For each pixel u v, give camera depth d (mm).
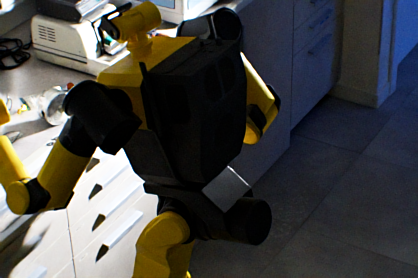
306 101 4414
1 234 2701
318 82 4479
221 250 3834
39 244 2844
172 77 2160
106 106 2126
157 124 2199
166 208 2431
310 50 4277
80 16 3034
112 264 3301
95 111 2118
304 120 4608
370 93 4660
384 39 4534
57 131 2843
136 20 2256
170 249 2538
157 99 2219
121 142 2150
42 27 3105
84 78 3097
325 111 4672
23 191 2230
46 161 2211
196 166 2254
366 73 4629
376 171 4260
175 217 2409
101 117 2111
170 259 2534
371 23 4479
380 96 4673
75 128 2146
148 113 2208
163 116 2234
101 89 2213
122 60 2308
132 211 3321
